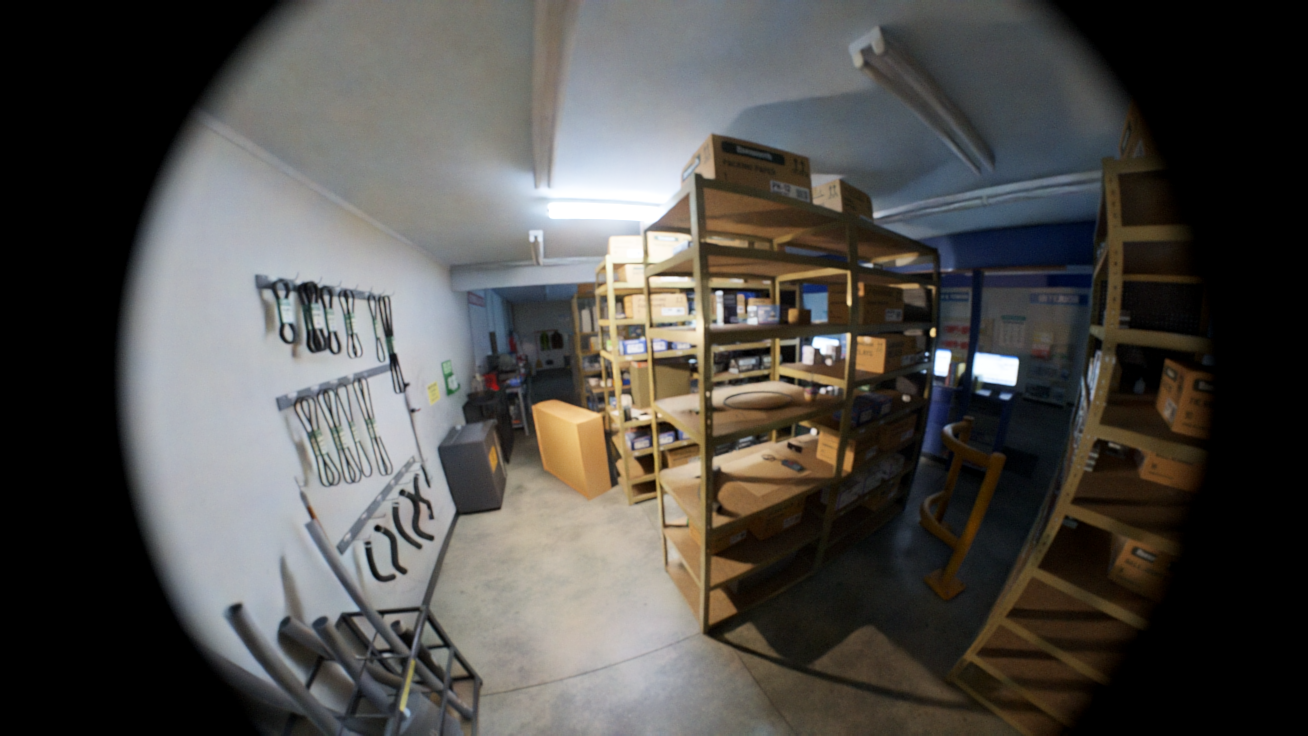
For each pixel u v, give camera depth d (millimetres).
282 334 720
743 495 1474
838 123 980
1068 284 2650
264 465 608
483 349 4941
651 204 2049
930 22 386
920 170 1245
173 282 291
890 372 1610
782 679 1074
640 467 2986
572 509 2722
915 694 804
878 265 2099
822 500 1796
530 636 1364
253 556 457
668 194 1902
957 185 1307
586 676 1148
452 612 1439
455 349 3323
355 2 247
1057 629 497
